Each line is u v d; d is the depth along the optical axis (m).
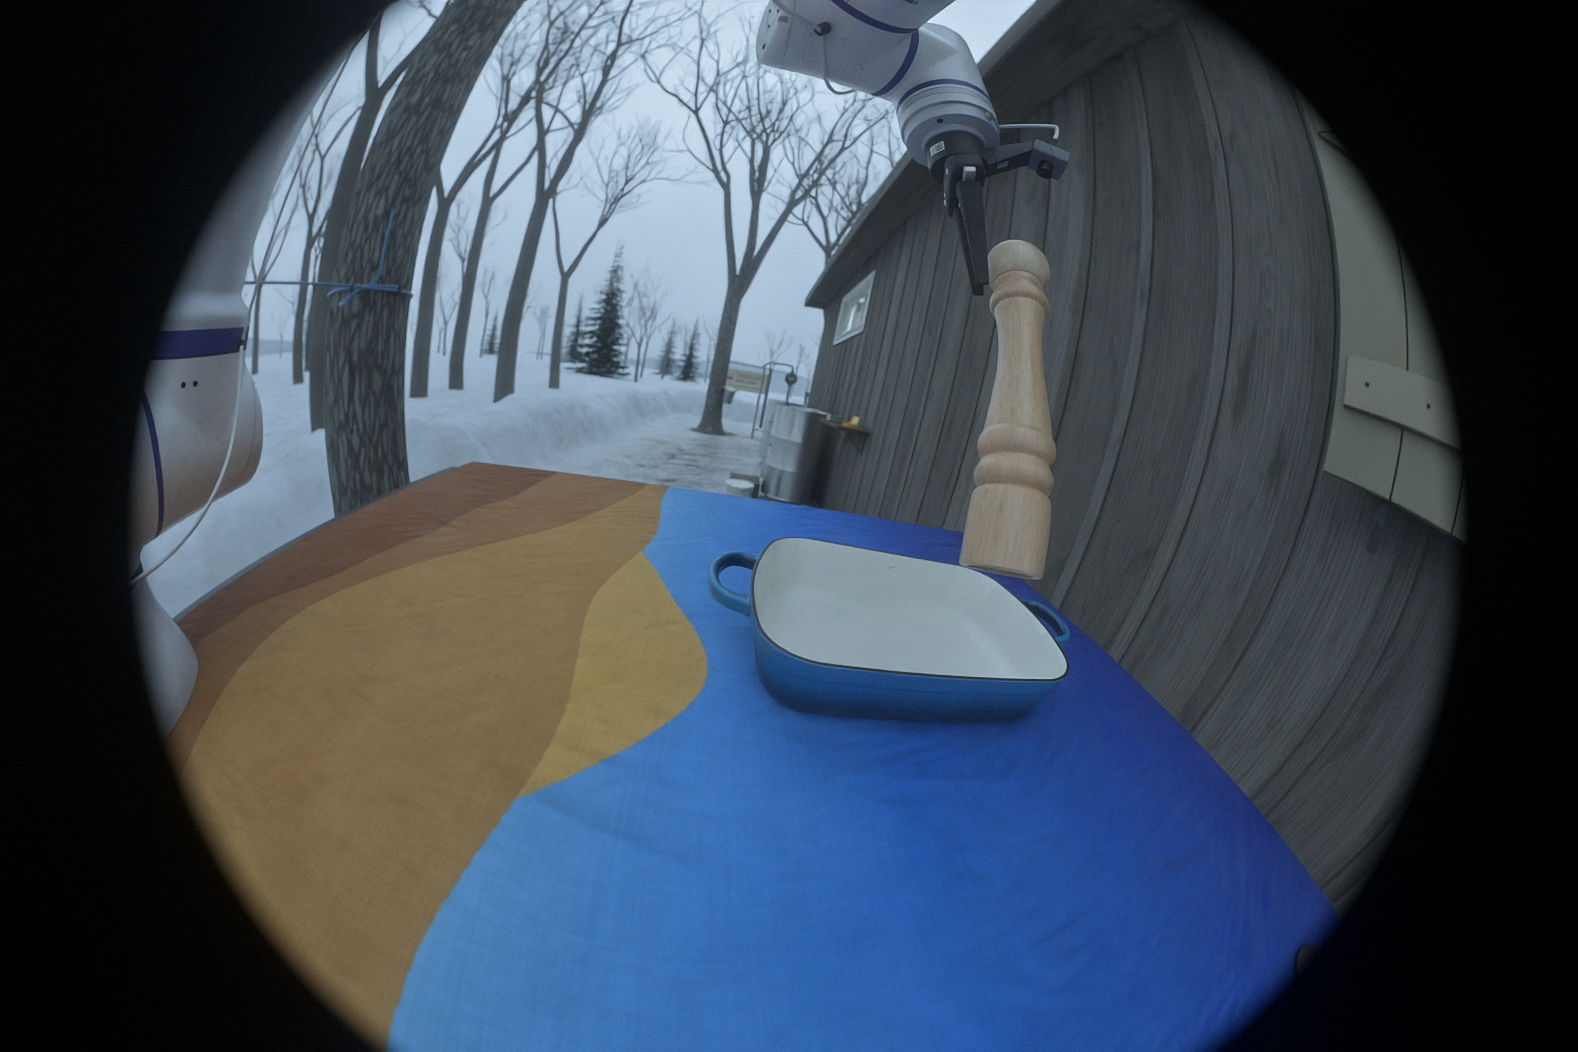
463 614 0.292
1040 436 0.211
